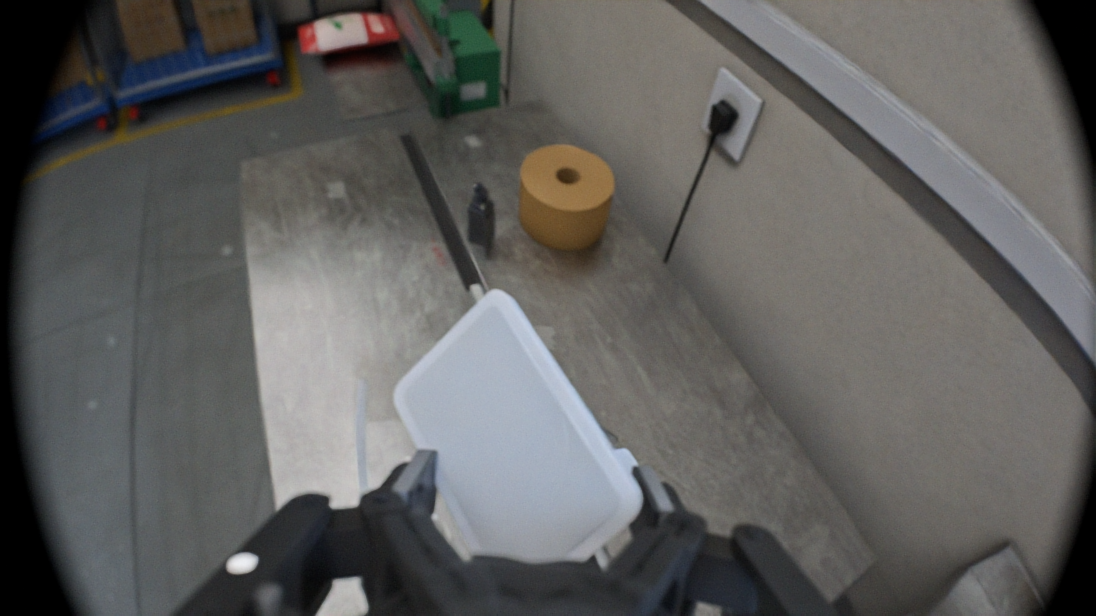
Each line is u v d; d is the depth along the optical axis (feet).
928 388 1.607
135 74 6.546
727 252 2.386
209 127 6.739
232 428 4.216
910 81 1.397
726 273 2.432
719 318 2.571
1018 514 1.371
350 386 1.841
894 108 1.415
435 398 0.596
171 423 4.151
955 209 1.328
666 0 2.279
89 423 4.007
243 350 4.691
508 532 0.537
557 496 0.526
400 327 2.024
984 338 1.388
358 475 1.636
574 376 1.981
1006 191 1.209
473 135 2.876
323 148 2.662
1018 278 1.252
